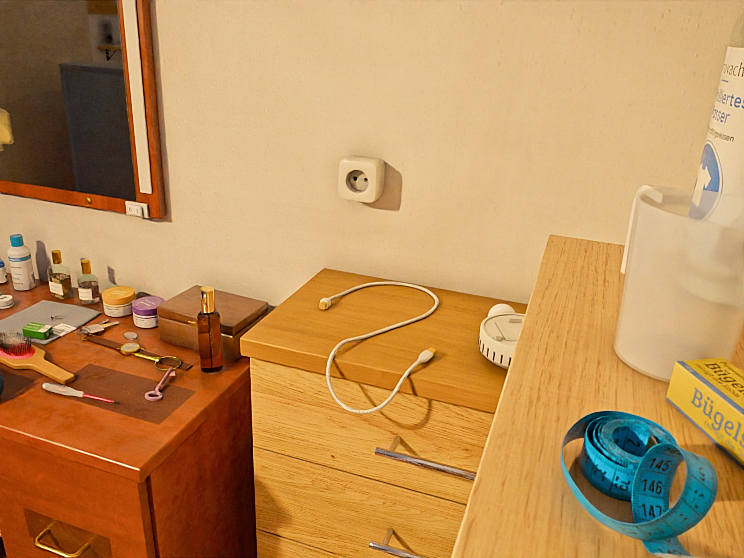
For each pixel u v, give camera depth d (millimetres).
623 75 888
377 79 1007
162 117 1165
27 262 1344
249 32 1050
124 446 897
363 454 921
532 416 320
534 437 304
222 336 1111
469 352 893
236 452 1132
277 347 885
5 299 1276
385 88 1008
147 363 1108
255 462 1000
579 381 354
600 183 950
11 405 974
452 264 1077
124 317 1266
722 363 330
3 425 927
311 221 1138
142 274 1316
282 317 966
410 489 919
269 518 1035
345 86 1029
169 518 955
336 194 1103
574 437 295
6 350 1081
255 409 960
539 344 392
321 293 1056
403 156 1038
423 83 985
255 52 1059
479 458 856
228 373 1091
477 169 1005
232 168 1154
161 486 919
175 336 1158
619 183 941
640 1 849
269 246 1187
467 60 951
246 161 1139
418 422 868
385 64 994
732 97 422
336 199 1106
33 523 999
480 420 834
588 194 962
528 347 388
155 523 924
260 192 1152
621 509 261
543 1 889
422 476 899
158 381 1057
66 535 979
